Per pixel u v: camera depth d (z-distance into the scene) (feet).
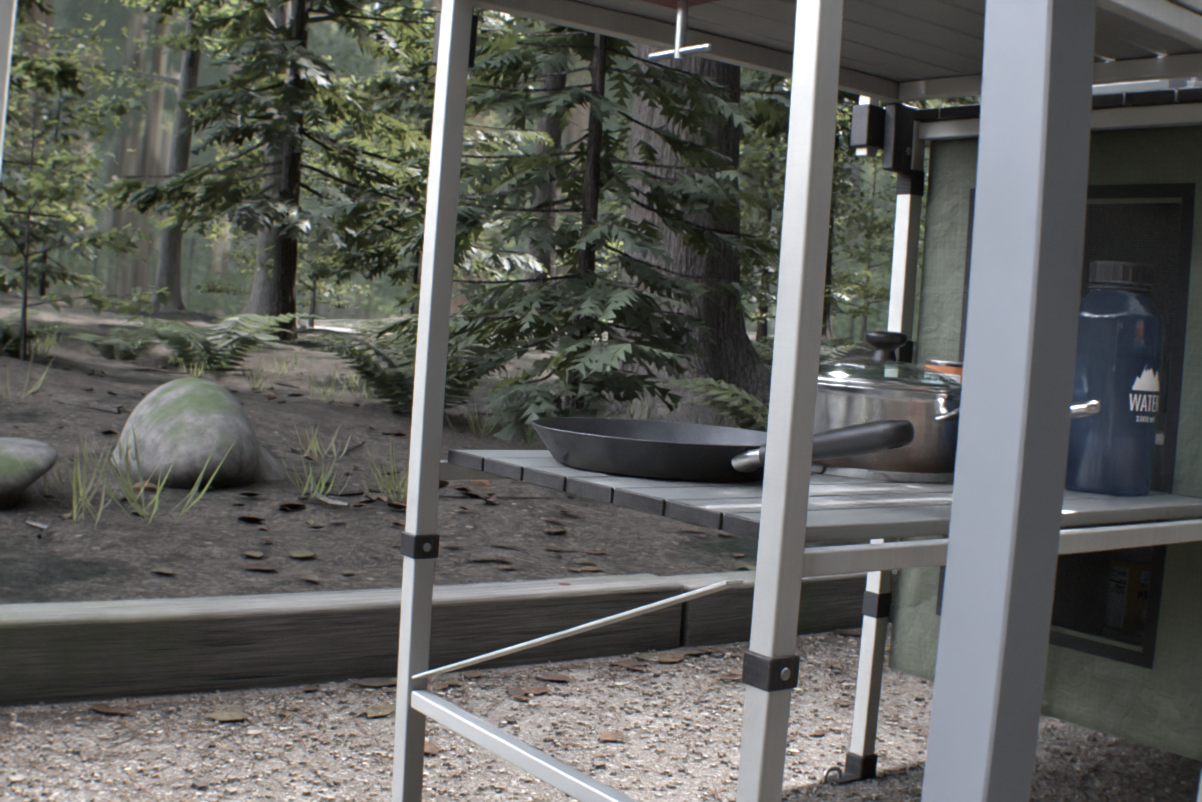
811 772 5.370
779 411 2.822
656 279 15.904
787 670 2.827
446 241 4.037
